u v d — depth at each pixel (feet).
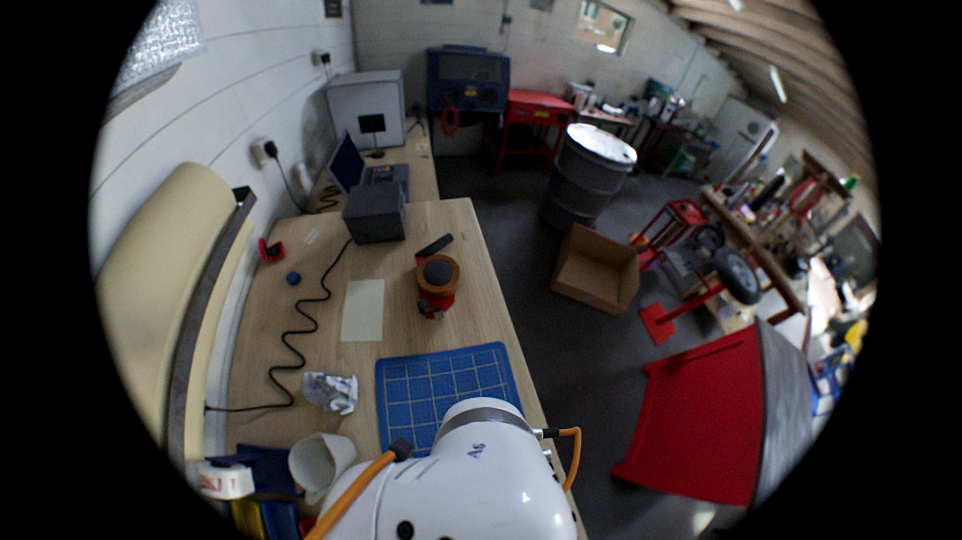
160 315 0.332
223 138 1.136
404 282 1.763
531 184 8.064
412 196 3.072
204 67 0.752
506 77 5.368
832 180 1.329
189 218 0.574
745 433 0.988
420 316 1.586
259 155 1.603
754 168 10.430
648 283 5.554
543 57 6.399
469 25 5.159
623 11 5.223
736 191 5.010
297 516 0.410
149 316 0.277
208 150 0.984
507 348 1.503
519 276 5.297
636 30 5.832
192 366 0.416
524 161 9.203
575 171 5.170
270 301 1.376
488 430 0.310
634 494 1.951
